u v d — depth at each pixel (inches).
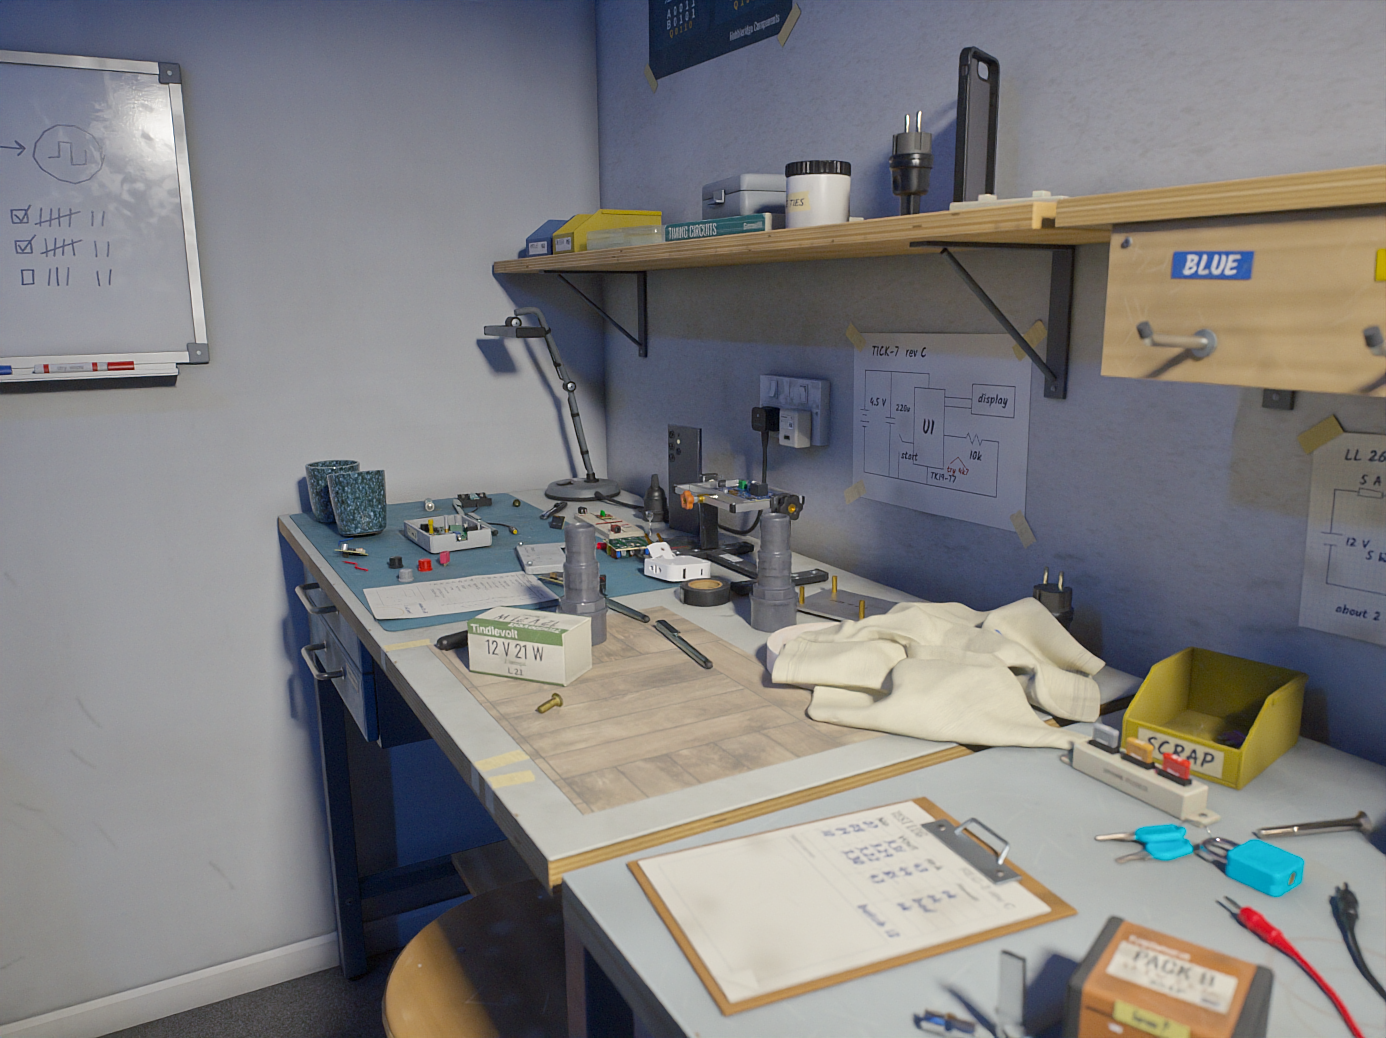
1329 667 32.48
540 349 75.96
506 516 66.86
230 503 67.49
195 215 63.45
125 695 66.48
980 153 40.70
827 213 41.95
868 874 24.80
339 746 70.82
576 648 37.91
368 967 76.25
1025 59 40.33
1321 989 20.70
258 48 63.44
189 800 69.62
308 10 64.40
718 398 64.14
